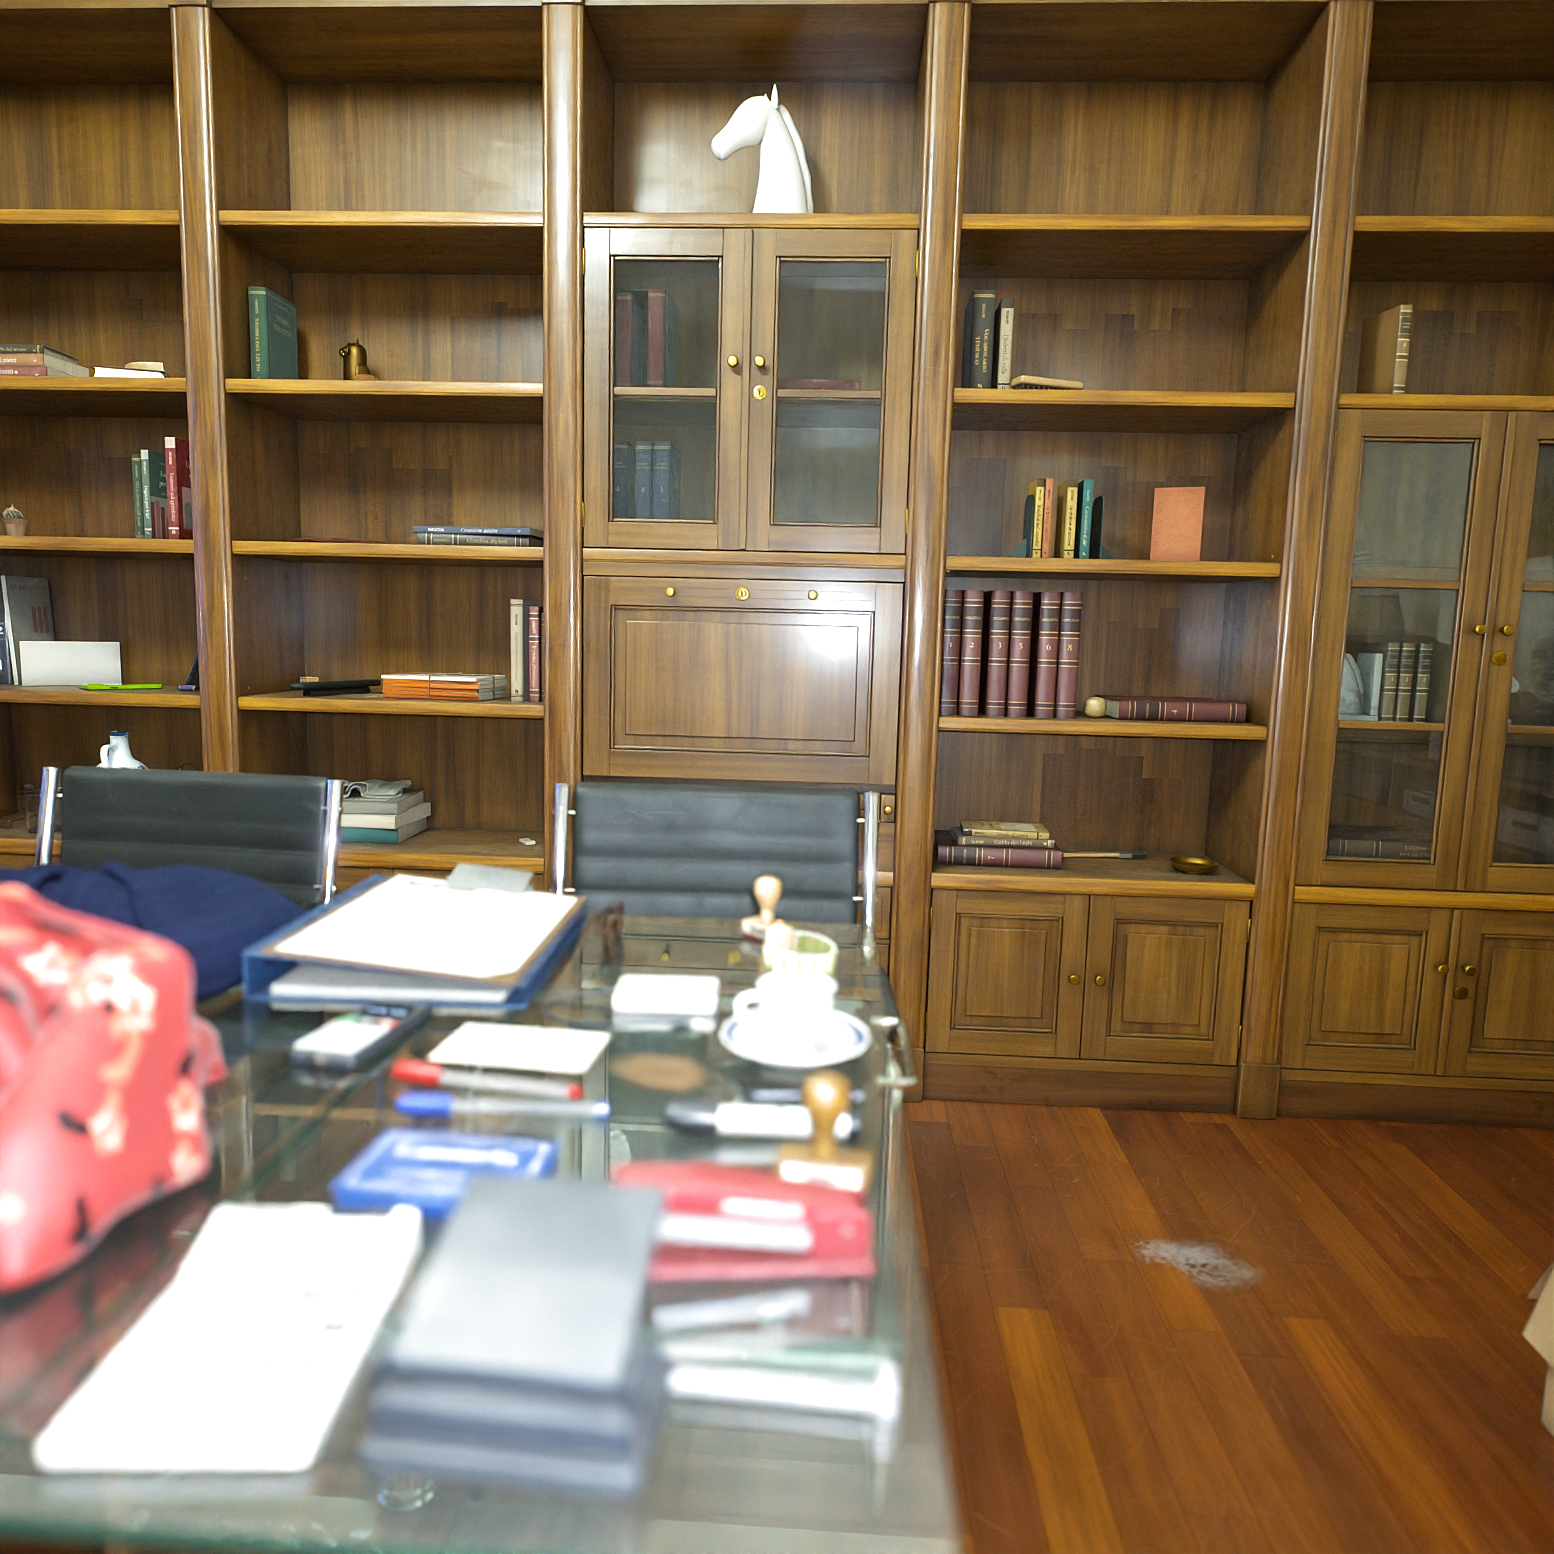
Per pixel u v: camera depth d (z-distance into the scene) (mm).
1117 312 2637
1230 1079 2528
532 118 2656
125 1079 613
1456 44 2374
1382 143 2555
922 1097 2577
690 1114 732
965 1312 1772
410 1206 629
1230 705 2497
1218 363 2638
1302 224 2281
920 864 2490
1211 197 2591
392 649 2845
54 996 663
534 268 2655
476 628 2826
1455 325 2597
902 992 2531
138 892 1038
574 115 2326
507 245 2498
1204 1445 1493
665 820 1740
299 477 2801
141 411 2717
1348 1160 2327
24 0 2372
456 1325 452
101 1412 453
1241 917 2477
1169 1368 1649
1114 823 2796
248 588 2576
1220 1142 2395
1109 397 2348
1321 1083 2517
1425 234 2291
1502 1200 2175
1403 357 2341
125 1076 613
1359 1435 1519
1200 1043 2521
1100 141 2589
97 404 2640
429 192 2692
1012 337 2658
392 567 2818
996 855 2572
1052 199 2612
